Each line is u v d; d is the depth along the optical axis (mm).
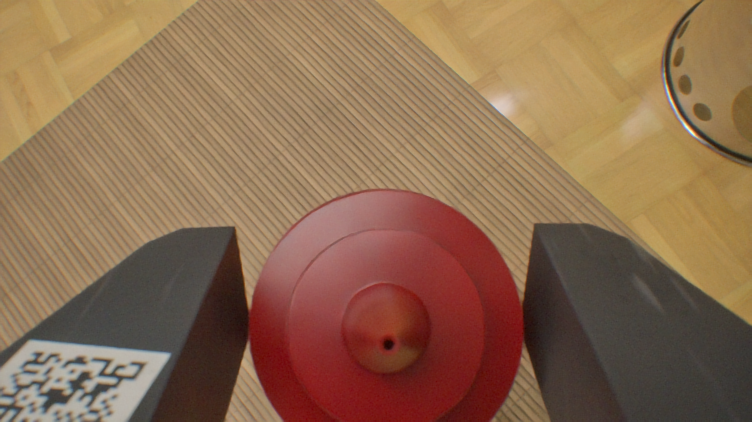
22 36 386
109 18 383
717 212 312
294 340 87
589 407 75
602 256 92
